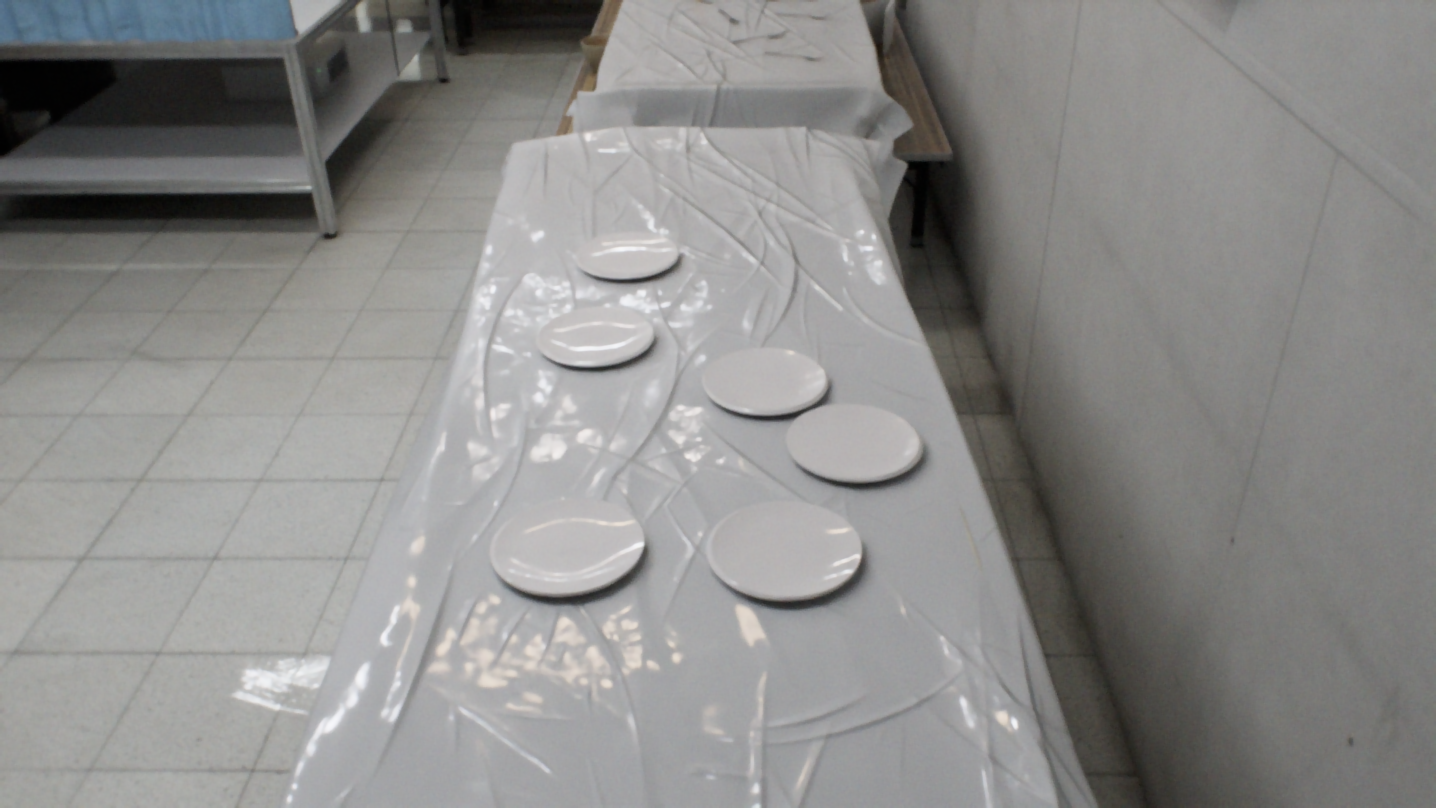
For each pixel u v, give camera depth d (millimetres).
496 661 1379
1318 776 1467
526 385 1903
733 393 1857
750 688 1338
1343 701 1405
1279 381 1573
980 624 1408
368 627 1419
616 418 1818
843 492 1650
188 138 4425
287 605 2570
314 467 3011
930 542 1552
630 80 3280
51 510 2871
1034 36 2914
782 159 2746
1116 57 2266
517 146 2840
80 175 4117
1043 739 1248
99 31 3798
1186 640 1910
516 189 2587
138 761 2209
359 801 1204
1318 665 1467
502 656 1385
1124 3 2217
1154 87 2054
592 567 1506
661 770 1240
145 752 2227
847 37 3608
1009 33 3192
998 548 1556
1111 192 2299
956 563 1516
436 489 1634
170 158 4248
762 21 3794
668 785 1224
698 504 1629
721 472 1694
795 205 2514
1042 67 2835
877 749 1260
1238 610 1706
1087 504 2467
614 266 2252
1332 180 1429
